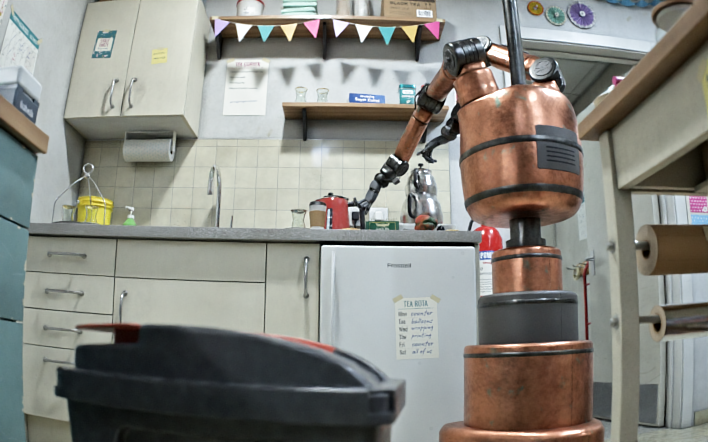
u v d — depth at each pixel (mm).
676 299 2758
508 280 1693
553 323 1590
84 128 2637
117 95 2531
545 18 3041
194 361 648
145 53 2582
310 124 2847
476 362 1631
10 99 1056
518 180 1651
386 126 2859
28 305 2049
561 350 1529
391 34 2762
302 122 2848
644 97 900
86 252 2108
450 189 2800
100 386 631
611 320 983
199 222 2711
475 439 1539
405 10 2813
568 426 1489
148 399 621
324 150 2811
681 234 984
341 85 2899
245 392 611
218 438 633
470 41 1855
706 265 986
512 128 1681
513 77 1881
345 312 2060
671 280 2822
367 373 745
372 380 664
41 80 2242
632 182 973
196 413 612
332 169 2791
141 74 2558
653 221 2974
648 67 814
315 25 2758
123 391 627
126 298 2077
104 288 2081
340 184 2777
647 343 2947
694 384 2618
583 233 4761
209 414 610
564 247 5206
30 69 2124
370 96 2740
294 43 2944
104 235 2086
